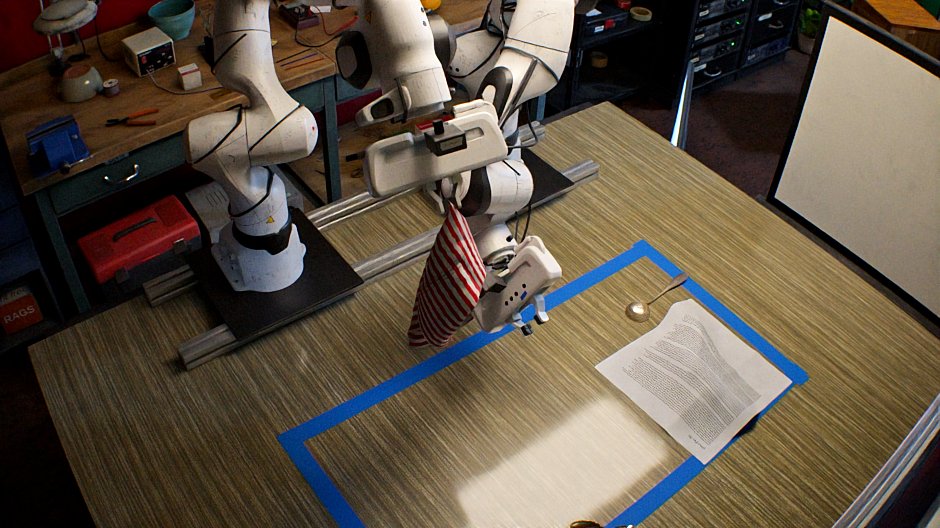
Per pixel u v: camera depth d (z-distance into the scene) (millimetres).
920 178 1733
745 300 1657
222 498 1251
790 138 2051
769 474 1314
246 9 1338
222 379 1448
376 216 1828
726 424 1386
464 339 1554
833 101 1878
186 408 1390
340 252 1732
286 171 3011
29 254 2254
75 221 2686
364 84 1092
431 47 1033
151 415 1371
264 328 1494
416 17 1010
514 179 1343
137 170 2054
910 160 1740
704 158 3510
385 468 1320
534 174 1895
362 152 1035
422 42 1015
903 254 1860
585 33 3327
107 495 1229
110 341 1500
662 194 1933
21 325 2457
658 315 1617
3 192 2076
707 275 1714
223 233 1590
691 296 1662
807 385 1473
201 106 2082
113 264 2314
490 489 1296
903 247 1852
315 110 2404
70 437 1313
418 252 1695
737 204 1916
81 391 1397
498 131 1075
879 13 3164
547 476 1318
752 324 1602
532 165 1923
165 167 2155
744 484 1300
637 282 1691
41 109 2079
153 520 1203
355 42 1048
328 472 1308
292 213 1755
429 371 1489
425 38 1018
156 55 2193
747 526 1233
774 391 1462
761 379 1486
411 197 1886
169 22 2305
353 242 1758
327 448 1346
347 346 1528
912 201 1779
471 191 1280
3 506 2004
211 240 2562
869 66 1739
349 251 1735
